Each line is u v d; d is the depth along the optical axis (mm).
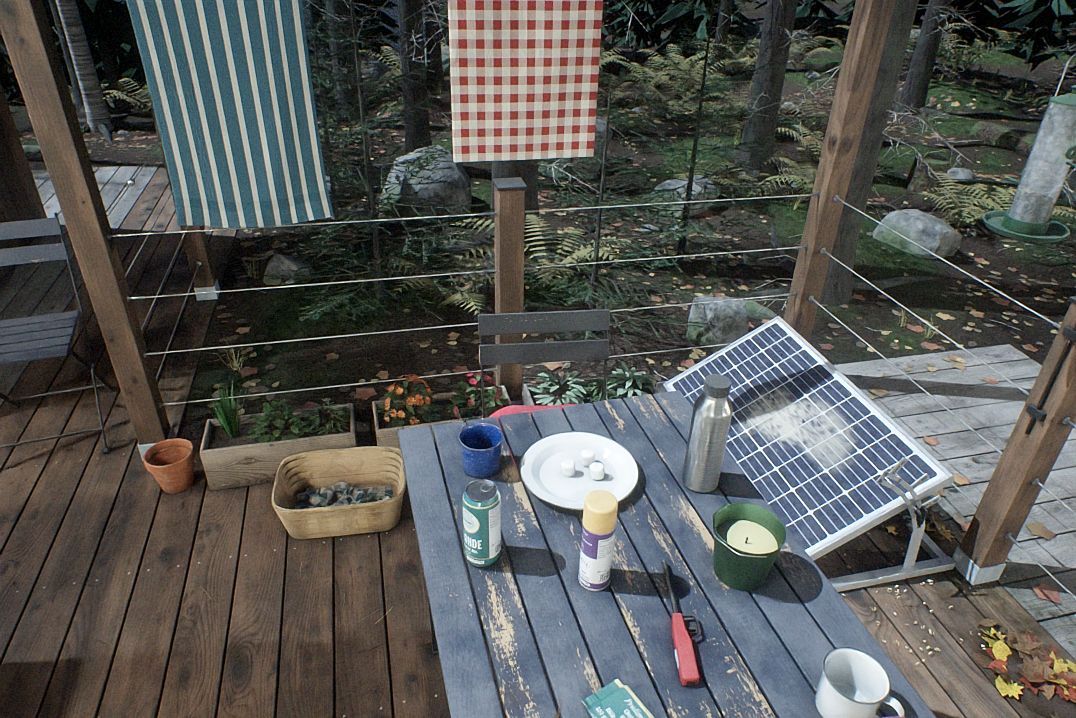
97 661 1923
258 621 2046
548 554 1333
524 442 1612
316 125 2081
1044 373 1918
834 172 2701
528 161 3917
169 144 2011
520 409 2070
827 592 1277
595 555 1219
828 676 1110
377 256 3456
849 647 1181
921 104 7776
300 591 2140
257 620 2048
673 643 1177
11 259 2537
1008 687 1923
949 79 9517
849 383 2513
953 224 4968
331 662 1942
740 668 1142
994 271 4304
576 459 1563
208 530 2337
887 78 3312
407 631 2032
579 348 2099
